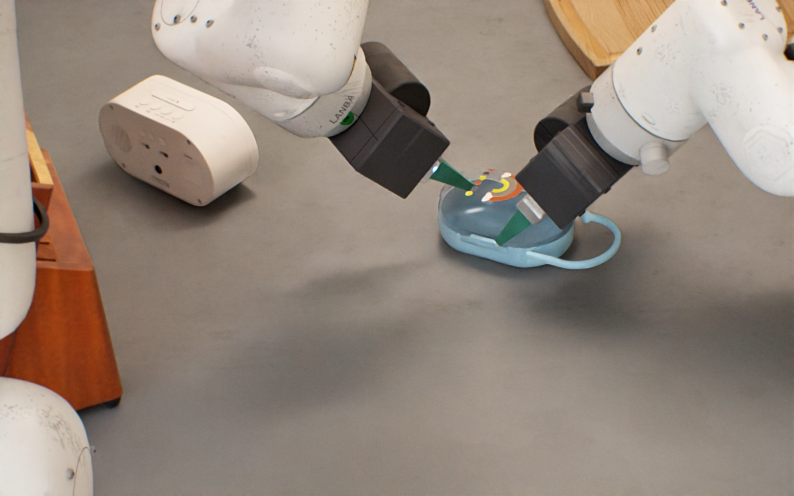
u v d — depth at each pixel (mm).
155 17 1047
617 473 1090
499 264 1275
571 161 1143
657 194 1332
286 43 961
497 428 1132
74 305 1110
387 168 1109
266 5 970
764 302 1217
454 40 1547
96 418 1169
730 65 1062
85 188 1397
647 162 1128
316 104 1082
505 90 1472
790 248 1265
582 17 1525
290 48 961
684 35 1074
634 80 1114
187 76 1530
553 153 1149
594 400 1147
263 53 969
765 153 1061
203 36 1010
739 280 1239
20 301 671
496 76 1491
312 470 1113
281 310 1250
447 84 1487
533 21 1564
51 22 1630
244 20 978
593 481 1086
